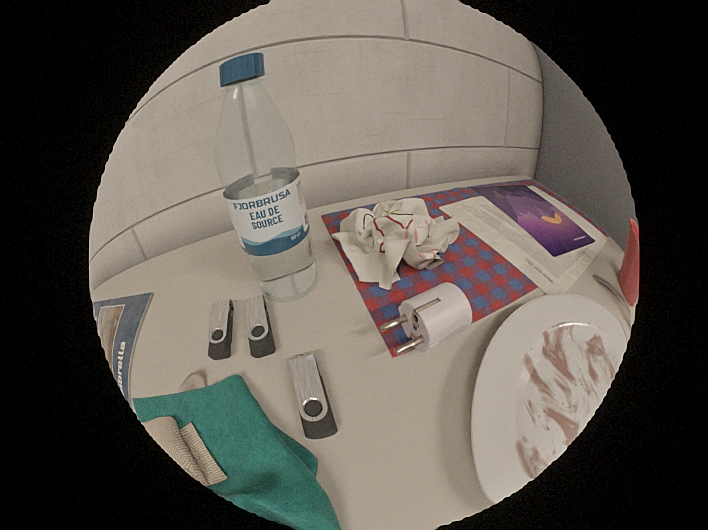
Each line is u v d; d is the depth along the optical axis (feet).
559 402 0.397
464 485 0.314
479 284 0.763
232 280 0.841
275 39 0.694
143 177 0.802
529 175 1.742
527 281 0.754
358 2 0.642
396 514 0.277
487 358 0.498
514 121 1.362
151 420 0.350
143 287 0.821
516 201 1.218
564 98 1.036
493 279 0.776
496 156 1.506
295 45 0.752
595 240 0.917
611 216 1.048
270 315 0.714
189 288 0.813
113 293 0.783
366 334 0.654
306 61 0.825
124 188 0.756
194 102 0.733
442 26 0.822
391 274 0.736
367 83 0.983
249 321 0.645
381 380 0.548
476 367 0.547
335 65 0.880
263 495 0.231
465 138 1.343
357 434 0.446
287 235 0.614
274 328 0.676
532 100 1.278
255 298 0.715
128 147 0.640
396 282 0.795
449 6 0.683
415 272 0.826
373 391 0.527
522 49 0.939
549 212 1.128
